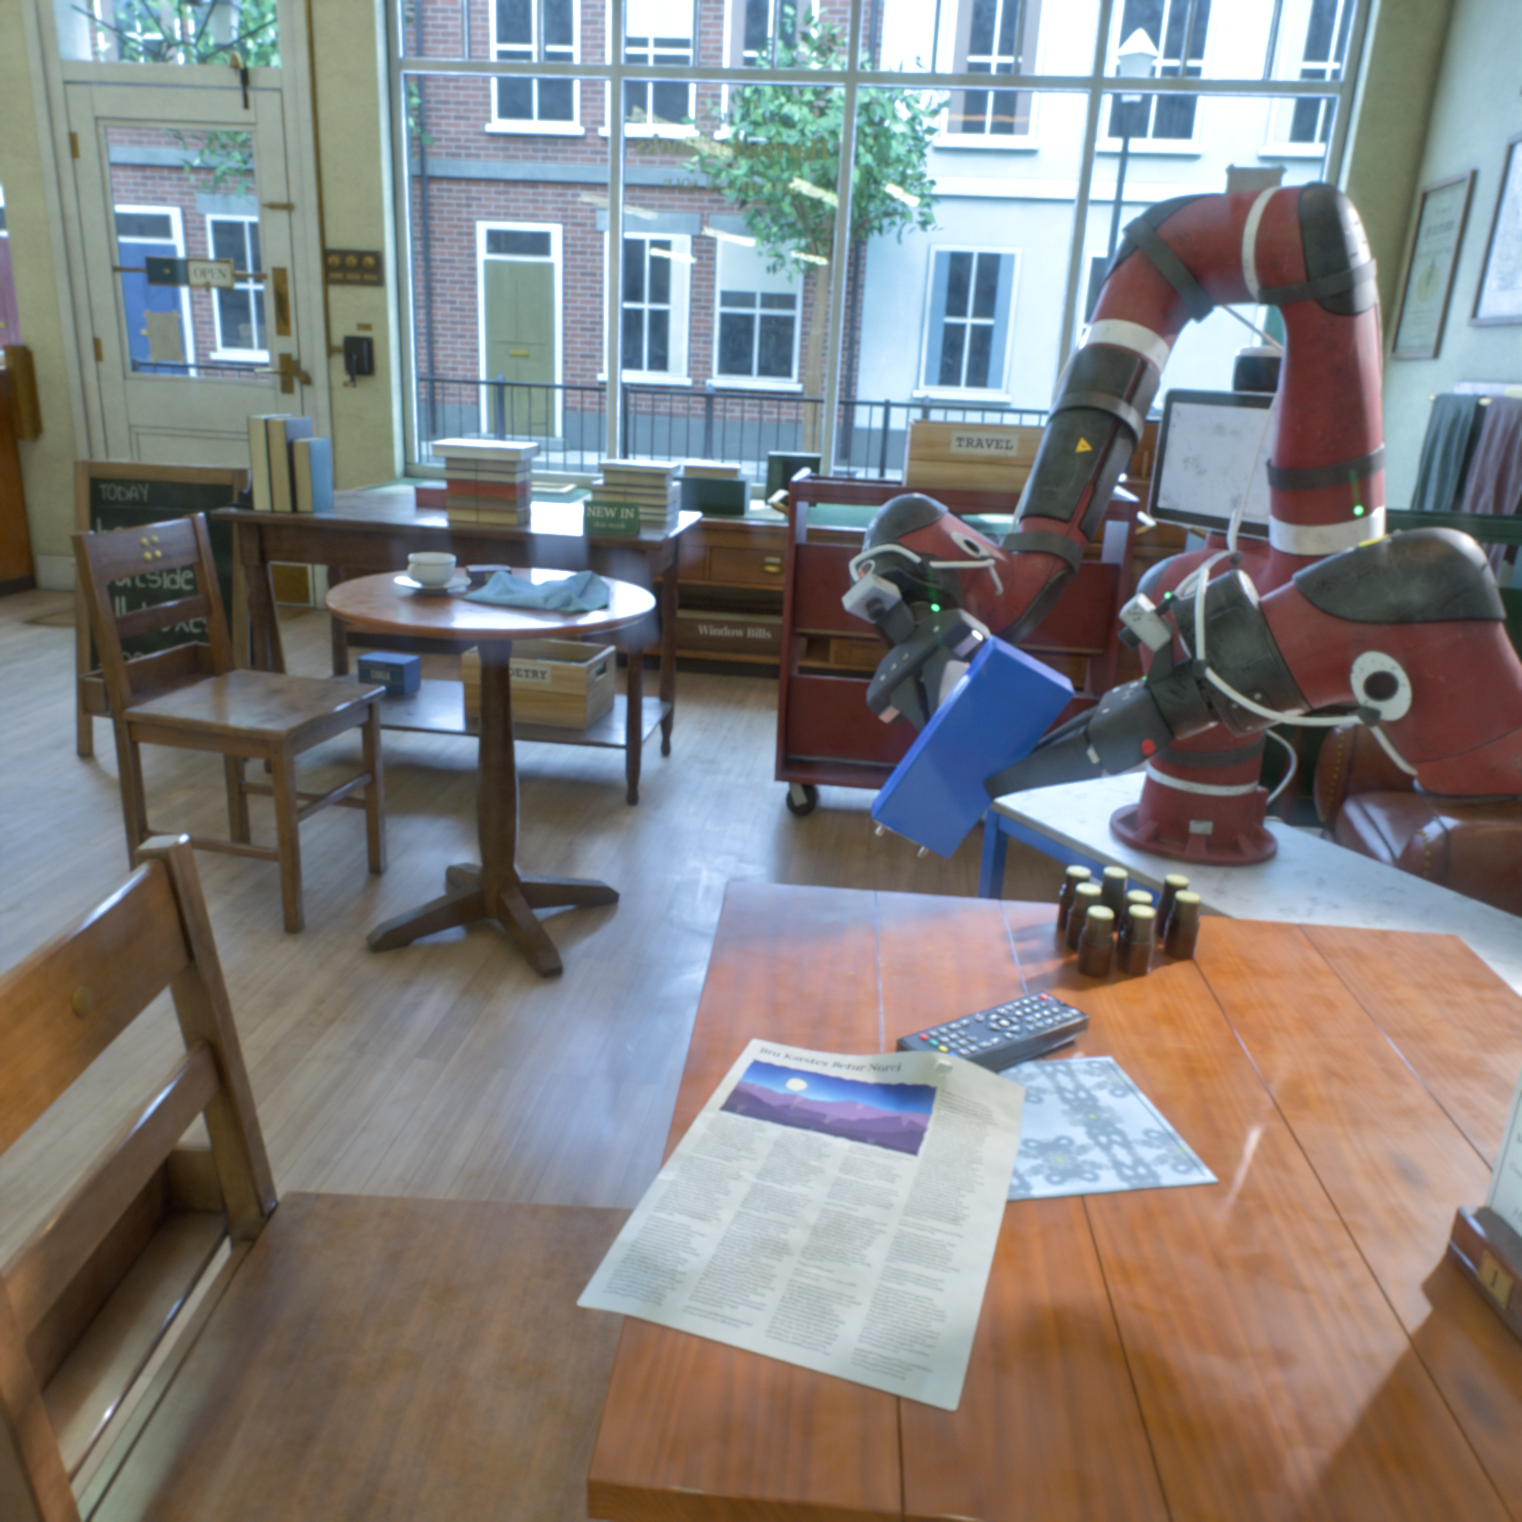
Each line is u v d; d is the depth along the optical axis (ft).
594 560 11.081
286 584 19.213
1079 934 3.700
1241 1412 2.097
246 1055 7.397
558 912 9.441
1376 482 4.093
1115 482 4.141
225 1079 3.659
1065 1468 1.973
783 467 16.841
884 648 16.110
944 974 3.532
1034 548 4.075
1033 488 4.161
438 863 10.213
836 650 16.156
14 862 9.850
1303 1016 3.401
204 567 9.521
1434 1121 2.949
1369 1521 1.912
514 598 8.092
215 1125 3.709
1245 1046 3.234
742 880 10.173
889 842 11.126
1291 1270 2.434
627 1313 2.238
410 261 17.963
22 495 19.237
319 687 9.469
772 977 3.466
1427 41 15.249
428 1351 3.339
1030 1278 2.376
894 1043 3.163
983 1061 2.997
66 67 17.340
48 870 9.737
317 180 17.299
